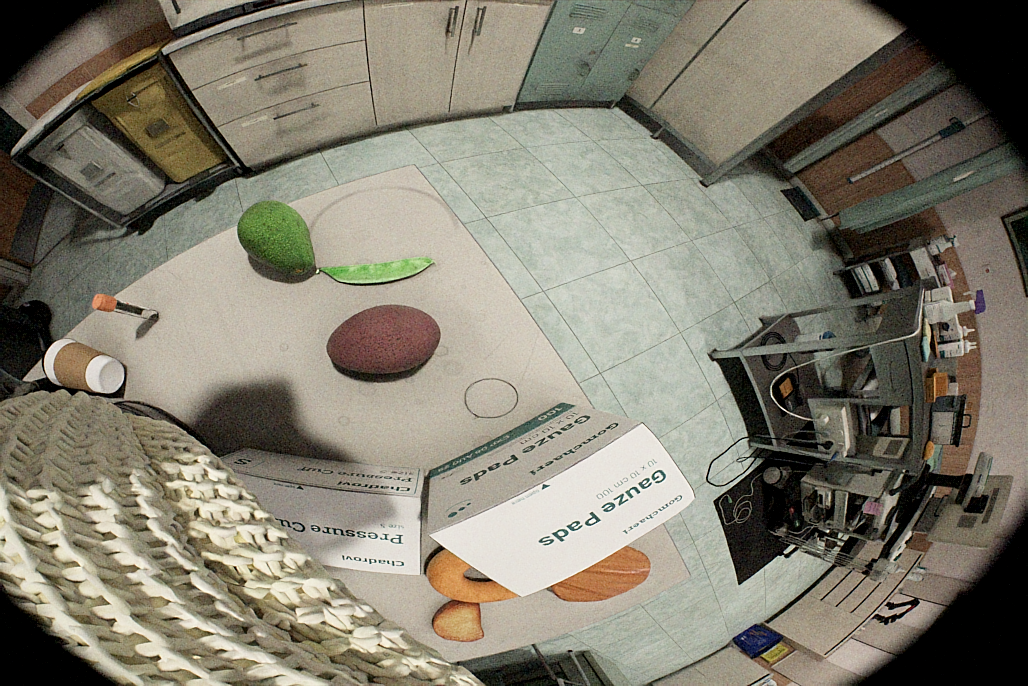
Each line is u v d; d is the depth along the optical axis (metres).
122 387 0.199
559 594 0.203
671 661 0.802
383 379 0.243
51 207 0.746
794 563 1.070
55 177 0.745
